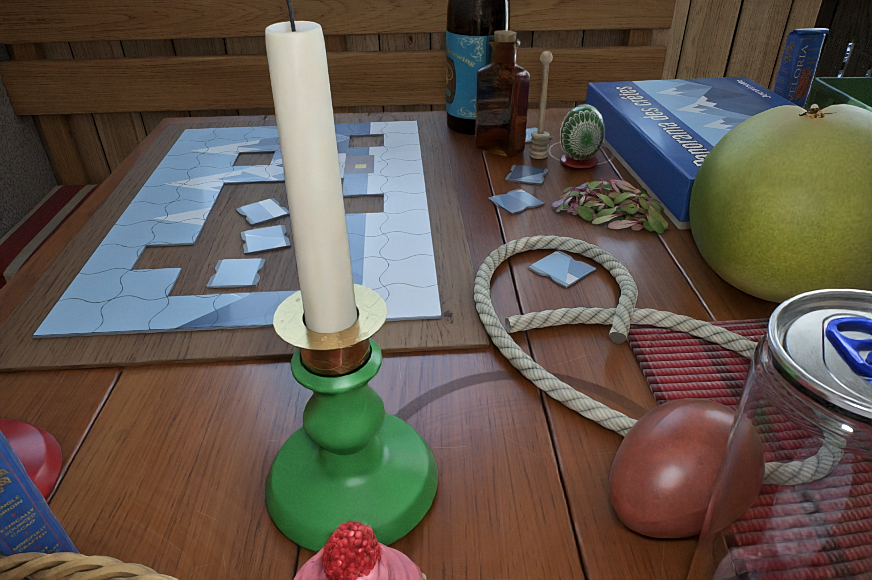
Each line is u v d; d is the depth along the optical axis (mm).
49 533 251
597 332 428
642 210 544
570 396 363
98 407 375
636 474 276
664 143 577
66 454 345
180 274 489
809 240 383
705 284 475
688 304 454
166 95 1184
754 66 1236
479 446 347
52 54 1184
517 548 295
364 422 285
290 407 373
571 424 359
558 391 368
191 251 517
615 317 408
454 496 319
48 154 1296
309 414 289
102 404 379
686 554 291
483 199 599
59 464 333
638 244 525
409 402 375
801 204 380
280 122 211
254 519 309
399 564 230
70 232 556
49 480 321
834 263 386
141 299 457
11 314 448
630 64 1177
